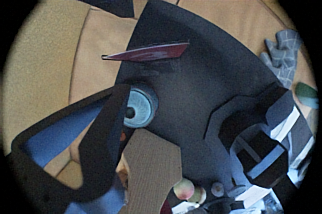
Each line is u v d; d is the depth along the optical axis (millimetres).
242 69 227
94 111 57
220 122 274
